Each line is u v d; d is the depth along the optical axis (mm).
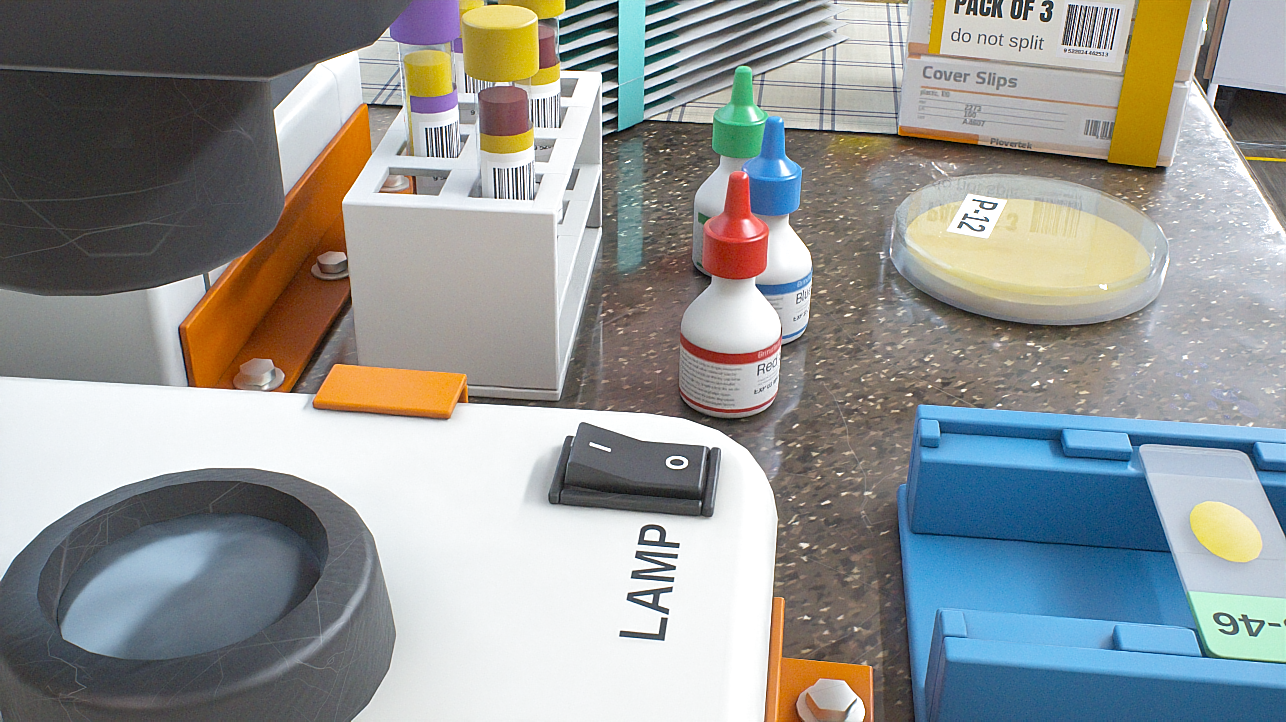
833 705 303
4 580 240
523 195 398
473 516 287
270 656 224
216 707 219
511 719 239
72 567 248
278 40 116
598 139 495
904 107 590
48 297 388
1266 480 338
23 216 182
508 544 279
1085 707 282
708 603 265
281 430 313
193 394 325
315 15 118
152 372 397
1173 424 352
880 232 521
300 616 231
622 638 256
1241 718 279
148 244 188
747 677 251
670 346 449
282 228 464
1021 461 344
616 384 429
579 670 249
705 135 600
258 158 198
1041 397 425
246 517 262
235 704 220
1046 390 429
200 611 238
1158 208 542
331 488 294
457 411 320
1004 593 337
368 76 654
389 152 422
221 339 421
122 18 115
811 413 416
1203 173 571
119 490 262
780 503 378
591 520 286
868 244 513
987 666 280
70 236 184
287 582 246
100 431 312
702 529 284
